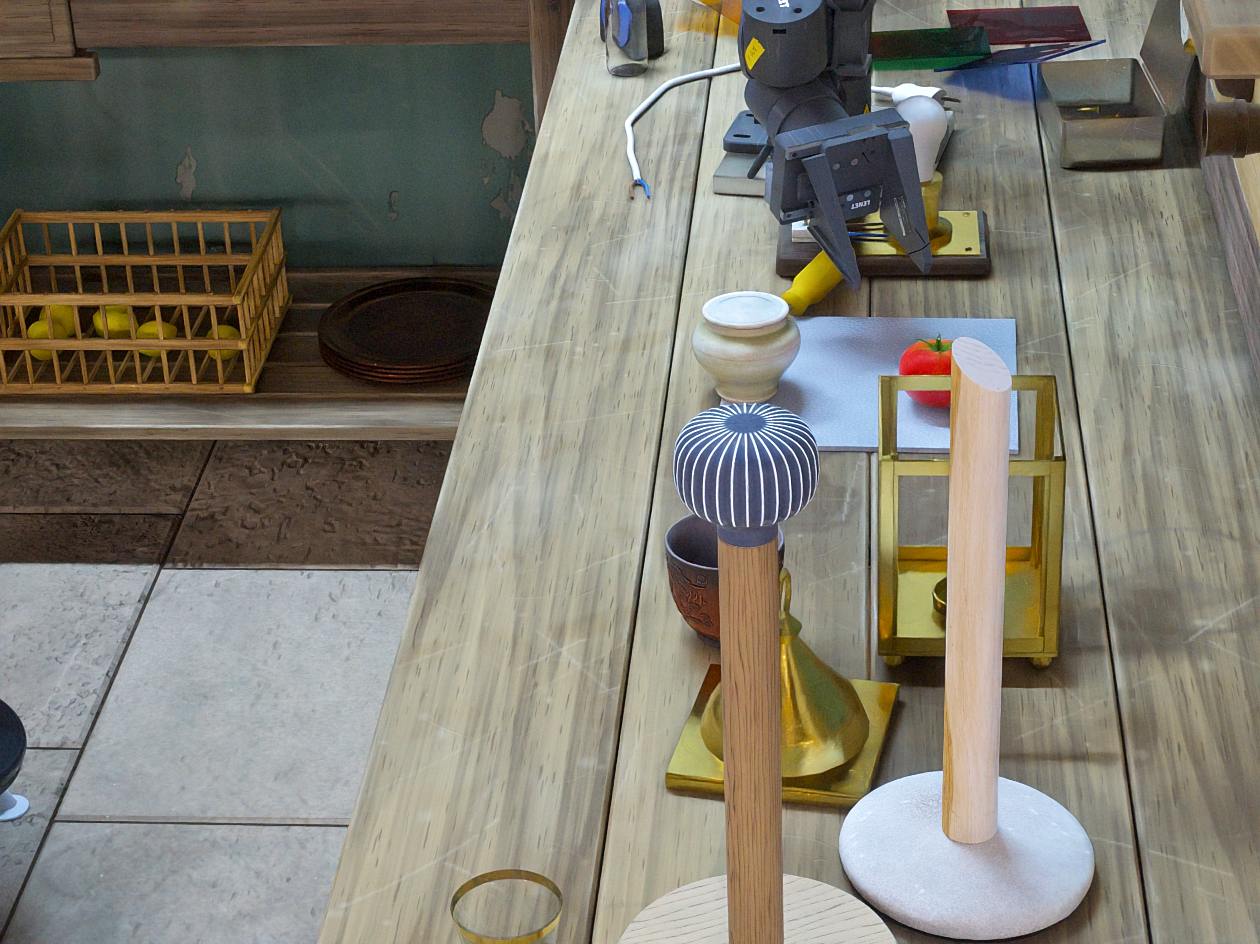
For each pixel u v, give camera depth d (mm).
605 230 2287
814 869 1526
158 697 3251
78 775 3118
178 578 3487
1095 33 2640
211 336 3475
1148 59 2426
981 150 2403
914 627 1707
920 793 1542
